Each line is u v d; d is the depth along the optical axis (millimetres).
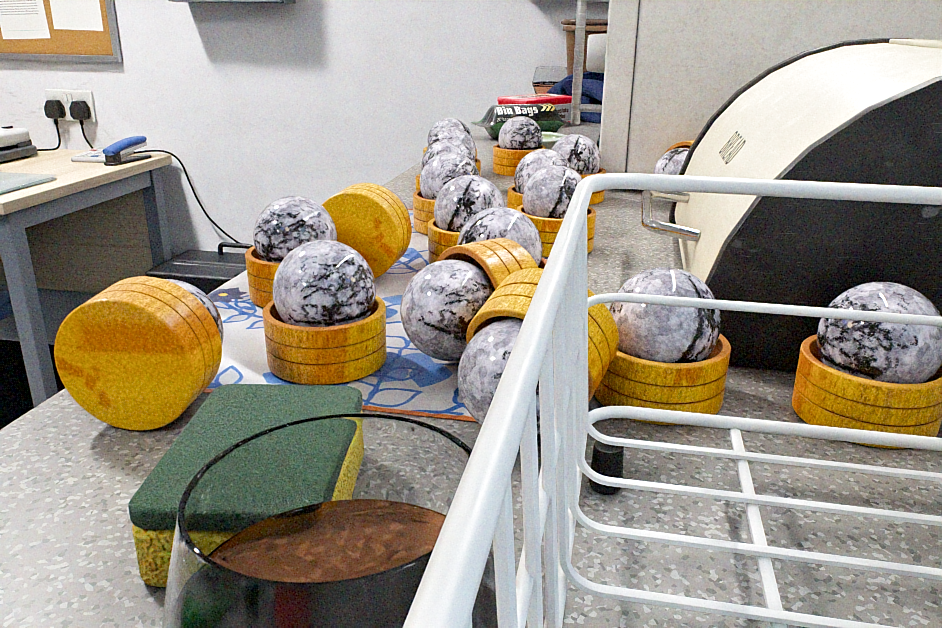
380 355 421
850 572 274
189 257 2122
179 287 364
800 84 554
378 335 415
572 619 251
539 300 168
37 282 2311
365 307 409
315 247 403
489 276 401
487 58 1894
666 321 360
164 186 2195
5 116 2219
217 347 370
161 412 355
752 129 546
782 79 615
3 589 261
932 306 351
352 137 2034
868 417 350
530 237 477
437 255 586
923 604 259
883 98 399
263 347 452
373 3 1903
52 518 298
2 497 311
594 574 272
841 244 399
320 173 2087
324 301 393
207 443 290
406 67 1942
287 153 2086
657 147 843
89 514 301
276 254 497
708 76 808
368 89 1980
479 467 105
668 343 361
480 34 1878
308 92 2015
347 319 403
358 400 325
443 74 1929
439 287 394
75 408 381
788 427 323
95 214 2189
